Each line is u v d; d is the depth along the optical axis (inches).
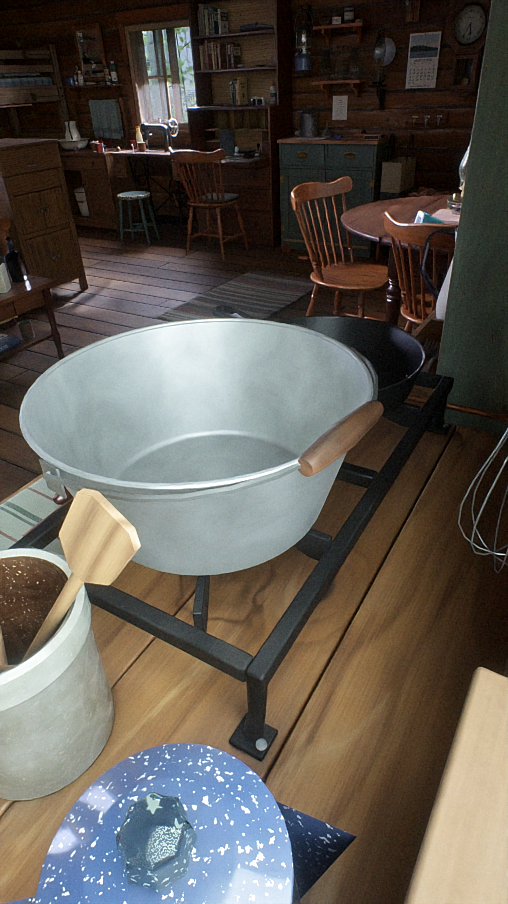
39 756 15.72
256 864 8.96
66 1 212.13
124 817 9.41
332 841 10.03
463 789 9.69
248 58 186.98
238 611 22.45
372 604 22.48
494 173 26.69
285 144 181.26
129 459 23.99
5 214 145.07
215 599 23.02
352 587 23.24
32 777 16.09
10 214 143.74
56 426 20.22
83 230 239.33
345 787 16.79
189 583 23.83
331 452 15.22
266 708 18.97
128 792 9.80
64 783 16.88
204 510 15.38
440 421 32.26
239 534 16.73
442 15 155.49
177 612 22.75
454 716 18.47
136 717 18.90
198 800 9.59
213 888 8.54
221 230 187.76
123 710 19.13
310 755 17.62
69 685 15.48
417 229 81.07
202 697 19.41
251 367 24.49
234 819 9.39
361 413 16.51
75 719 16.13
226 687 19.68
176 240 217.46
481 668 11.65
